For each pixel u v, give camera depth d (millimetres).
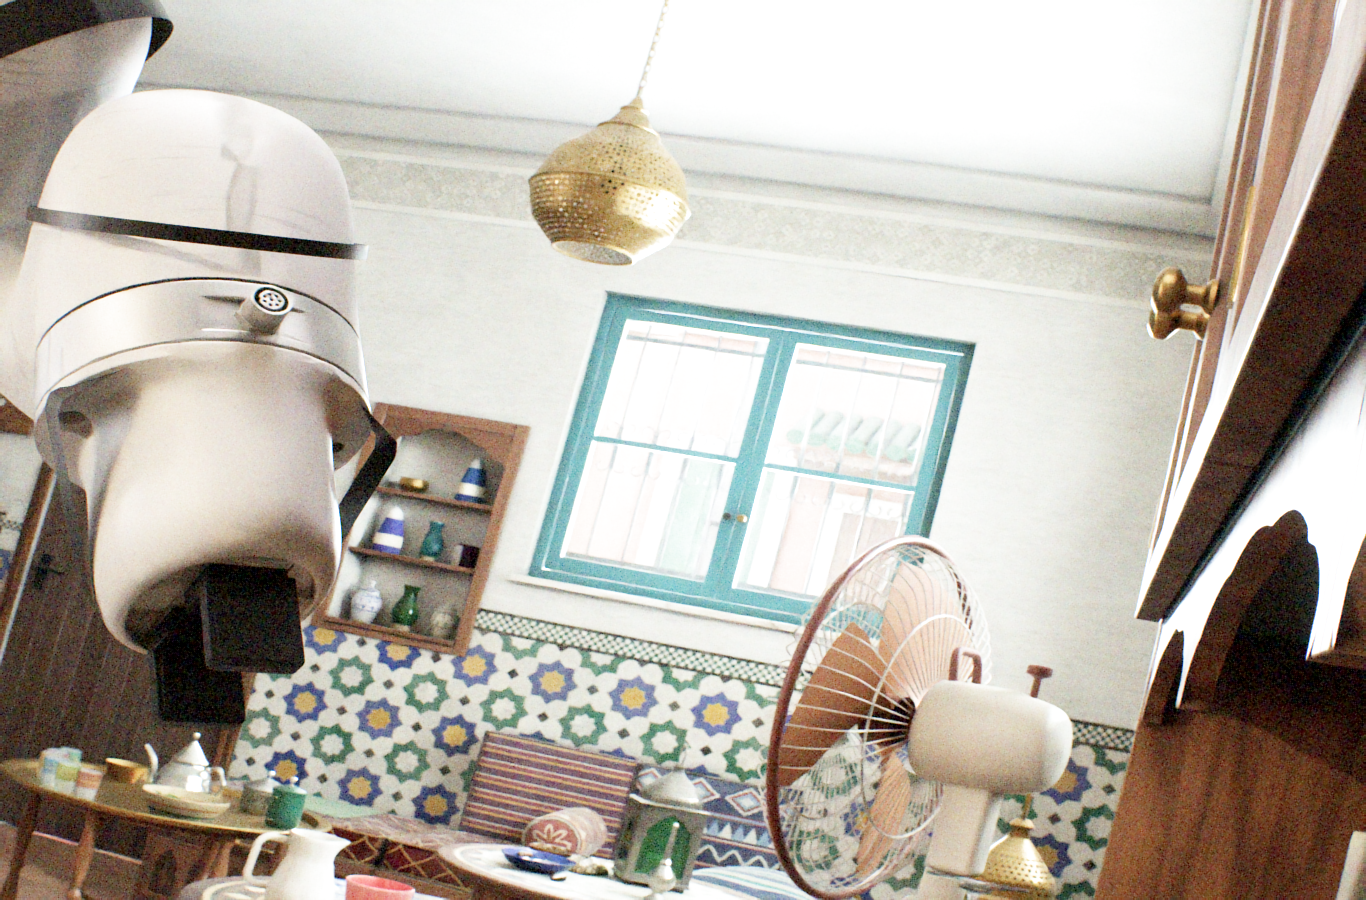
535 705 5247
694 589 5277
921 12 3923
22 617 5712
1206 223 4986
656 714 5159
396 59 4993
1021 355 5154
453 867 3594
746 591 5241
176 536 346
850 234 5352
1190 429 914
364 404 395
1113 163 4695
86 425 382
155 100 407
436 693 5325
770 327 5414
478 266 5612
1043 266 5195
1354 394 353
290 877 2483
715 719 5117
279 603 355
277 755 5396
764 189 5451
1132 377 5066
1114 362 5088
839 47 4247
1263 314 377
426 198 5706
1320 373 431
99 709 5574
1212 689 776
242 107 415
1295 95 549
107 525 361
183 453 354
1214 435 526
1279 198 542
